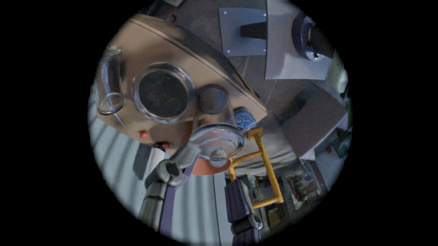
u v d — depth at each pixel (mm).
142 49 154
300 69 307
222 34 755
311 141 806
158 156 298
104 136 238
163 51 168
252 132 1587
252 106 278
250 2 569
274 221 2375
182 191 344
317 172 1731
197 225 267
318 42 168
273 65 298
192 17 638
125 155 273
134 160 295
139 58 164
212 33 753
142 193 236
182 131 312
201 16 642
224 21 680
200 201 349
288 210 3323
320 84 1153
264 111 298
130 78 186
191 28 701
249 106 277
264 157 1299
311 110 891
